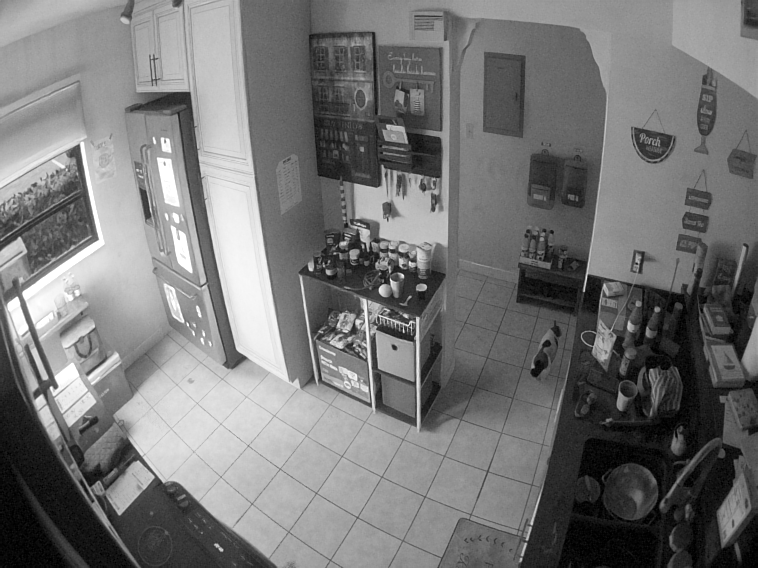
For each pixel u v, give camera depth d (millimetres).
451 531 1978
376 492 2224
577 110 3274
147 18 2484
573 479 1261
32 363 1253
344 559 1832
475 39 3519
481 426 2628
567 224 3604
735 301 1681
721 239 1728
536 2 1909
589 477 1443
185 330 3116
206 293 2770
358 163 2672
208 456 2333
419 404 2520
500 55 3455
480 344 3328
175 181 2486
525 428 2567
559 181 3531
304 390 2941
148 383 2807
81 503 337
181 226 2607
